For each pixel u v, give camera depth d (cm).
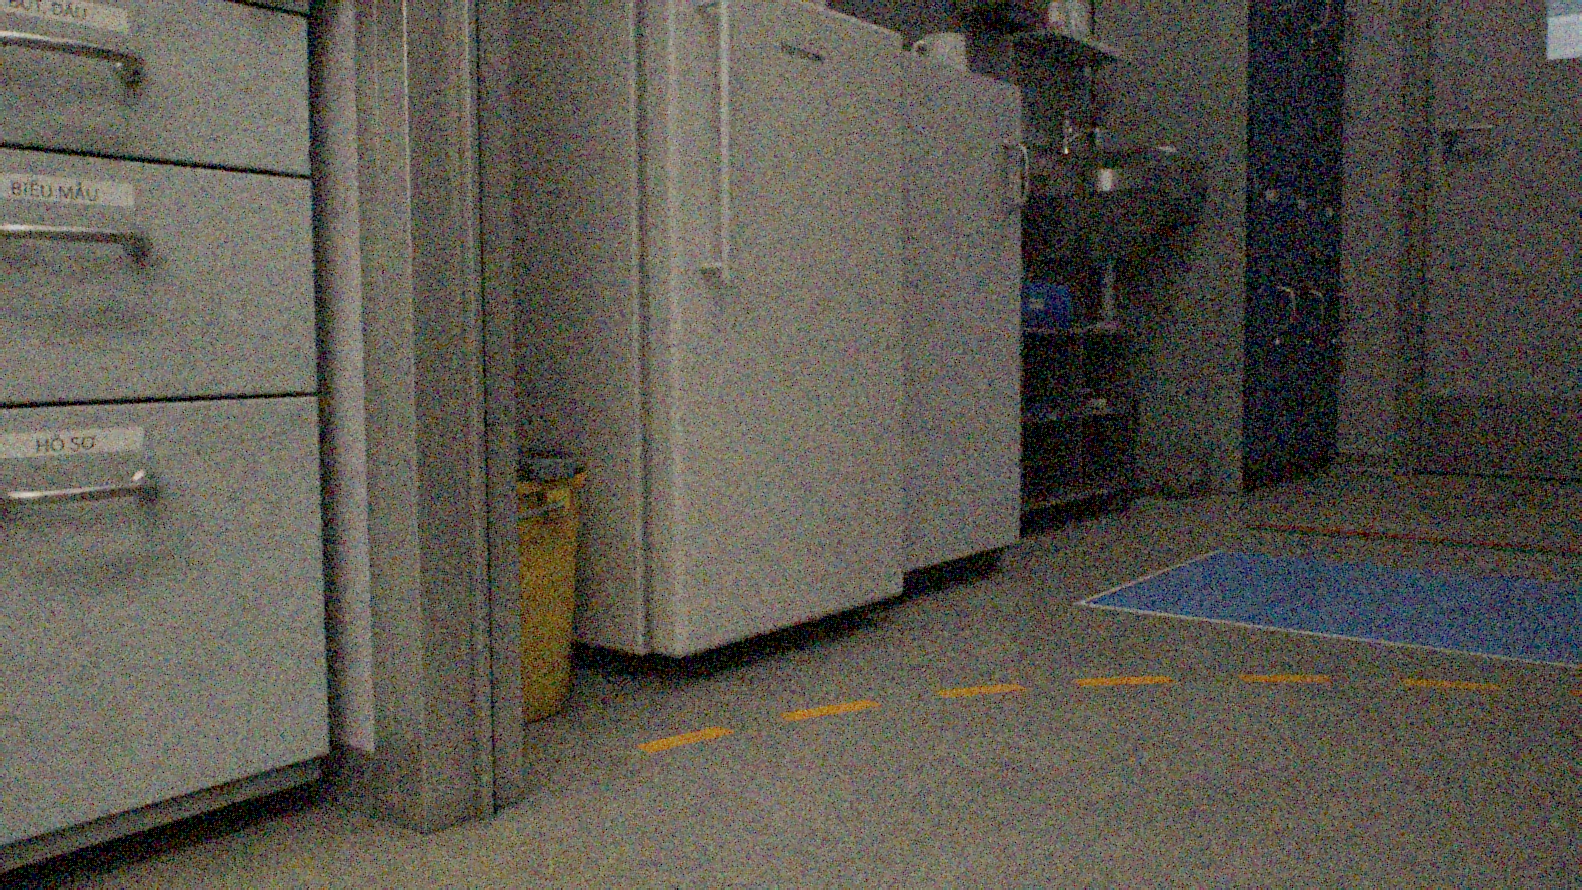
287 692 106.5
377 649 108.7
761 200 157.0
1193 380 345.0
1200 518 293.5
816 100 165.0
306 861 100.6
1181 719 137.2
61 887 95.7
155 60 96.1
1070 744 129.0
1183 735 131.6
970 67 306.6
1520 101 367.3
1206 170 333.2
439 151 104.7
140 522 96.4
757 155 156.1
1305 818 108.3
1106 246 318.3
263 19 102.7
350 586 111.2
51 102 90.4
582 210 154.1
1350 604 194.4
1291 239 359.5
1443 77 379.3
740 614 156.6
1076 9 330.4
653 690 150.4
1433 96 381.2
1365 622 181.9
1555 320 365.0
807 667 160.7
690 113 146.4
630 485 151.7
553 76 156.0
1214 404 341.9
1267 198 341.8
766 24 156.6
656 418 148.5
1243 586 209.5
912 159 195.2
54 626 91.8
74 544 92.7
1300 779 118.0
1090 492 286.4
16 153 88.7
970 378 211.2
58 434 91.5
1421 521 285.9
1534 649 165.0
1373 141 392.6
